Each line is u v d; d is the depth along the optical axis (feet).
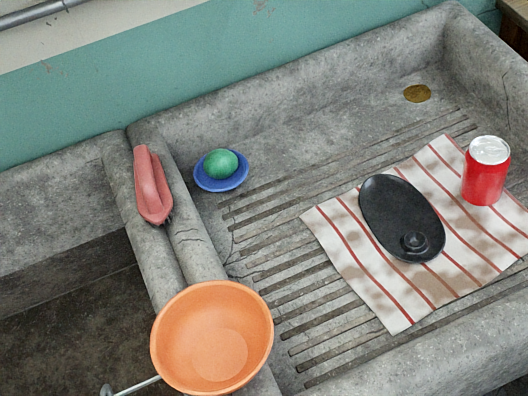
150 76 4.151
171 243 3.681
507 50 4.208
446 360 2.998
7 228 4.295
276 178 4.336
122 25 3.820
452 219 3.918
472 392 3.367
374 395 2.943
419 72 4.787
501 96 4.248
